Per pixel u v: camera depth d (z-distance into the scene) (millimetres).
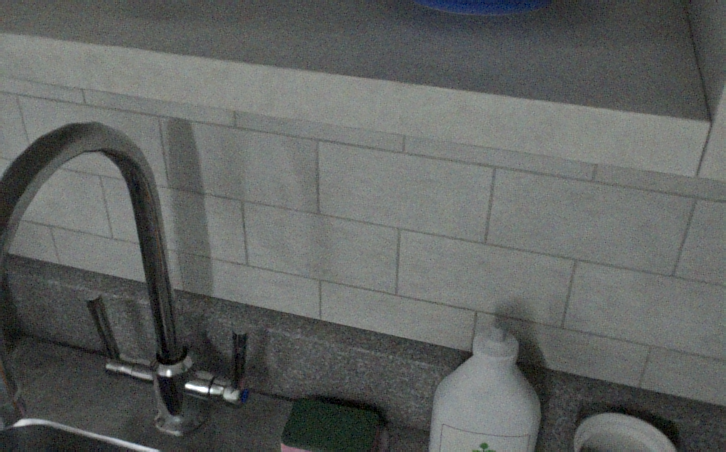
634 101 215
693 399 654
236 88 243
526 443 583
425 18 275
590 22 273
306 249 696
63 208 764
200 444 717
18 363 804
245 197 685
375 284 693
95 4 286
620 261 604
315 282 714
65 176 740
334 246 684
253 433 729
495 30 265
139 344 796
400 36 259
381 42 254
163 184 707
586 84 225
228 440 721
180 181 698
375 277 689
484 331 569
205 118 652
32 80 267
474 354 560
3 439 738
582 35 261
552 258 622
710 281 589
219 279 751
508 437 576
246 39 255
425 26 268
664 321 621
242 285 745
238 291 752
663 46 252
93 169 723
